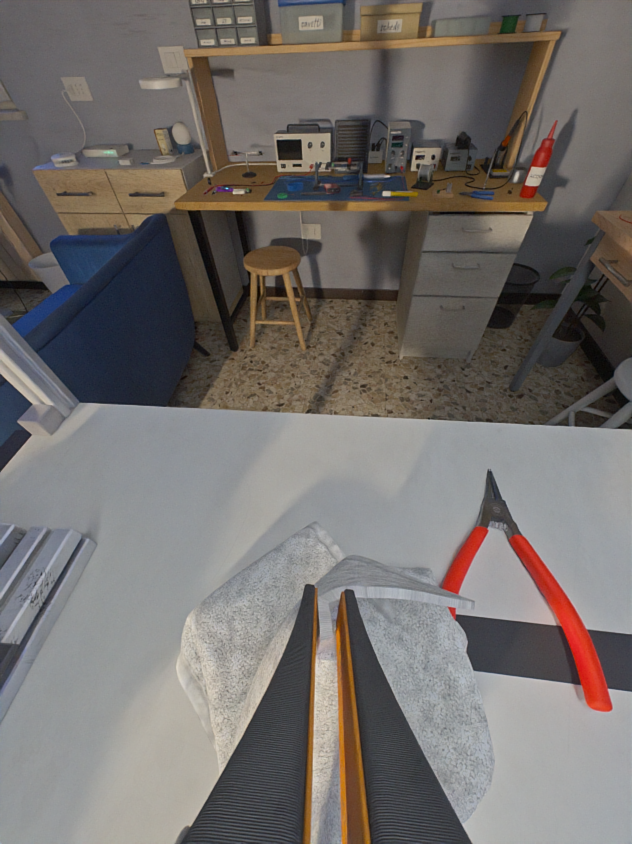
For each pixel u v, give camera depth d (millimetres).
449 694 205
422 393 1592
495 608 266
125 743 221
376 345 1855
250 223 1908
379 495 335
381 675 81
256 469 360
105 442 392
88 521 326
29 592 247
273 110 1522
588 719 222
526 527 309
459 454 365
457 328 1564
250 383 1678
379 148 1484
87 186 1491
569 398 1540
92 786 209
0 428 680
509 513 309
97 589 285
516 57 1320
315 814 151
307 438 386
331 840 176
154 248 1077
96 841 195
